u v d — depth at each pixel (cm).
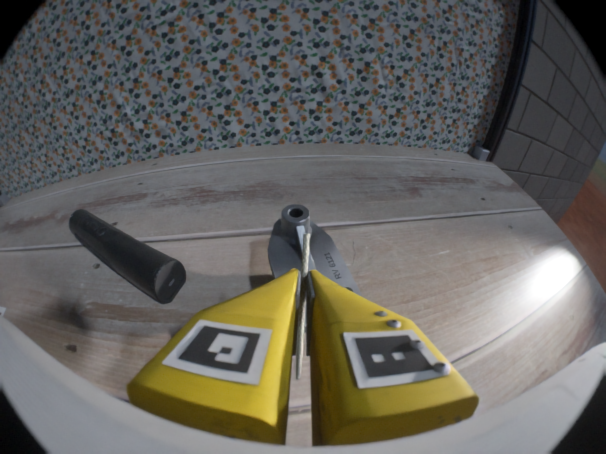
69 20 15.0
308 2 26.5
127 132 37.3
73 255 22.3
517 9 19.8
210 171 38.2
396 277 22.8
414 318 19.1
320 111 42.7
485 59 32.8
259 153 43.5
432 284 22.0
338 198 32.9
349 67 36.4
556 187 93.7
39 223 26.6
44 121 26.9
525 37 22.9
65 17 14.0
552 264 22.7
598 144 65.5
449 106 42.9
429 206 32.6
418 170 41.5
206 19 26.1
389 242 26.7
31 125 25.5
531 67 38.8
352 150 46.0
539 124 56.7
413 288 21.7
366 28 30.5
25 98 20.3
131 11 20.3
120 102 32.3
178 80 33.1
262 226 28.1
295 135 45.9
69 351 13.0
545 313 16.7
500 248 25.8
